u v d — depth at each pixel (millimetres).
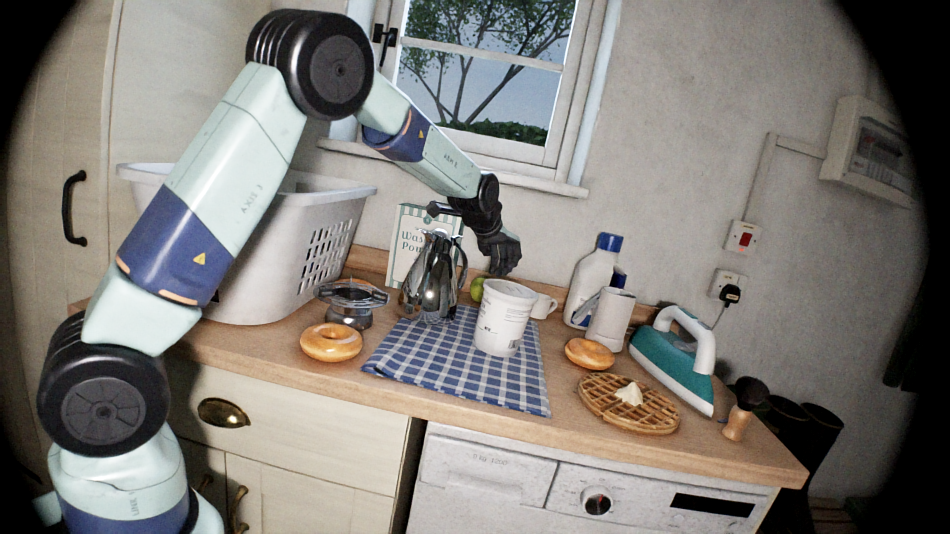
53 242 729
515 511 680
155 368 359
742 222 1055
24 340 807
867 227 1038
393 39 1270
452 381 673
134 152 748
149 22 691
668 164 1065
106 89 646
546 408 647
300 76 355
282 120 371
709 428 679
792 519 1057
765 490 623
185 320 370
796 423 1060
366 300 802
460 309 1025
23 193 710
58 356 313
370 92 437
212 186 349
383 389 619
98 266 729
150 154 791
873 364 1135
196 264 368
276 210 645
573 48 1228
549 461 646
